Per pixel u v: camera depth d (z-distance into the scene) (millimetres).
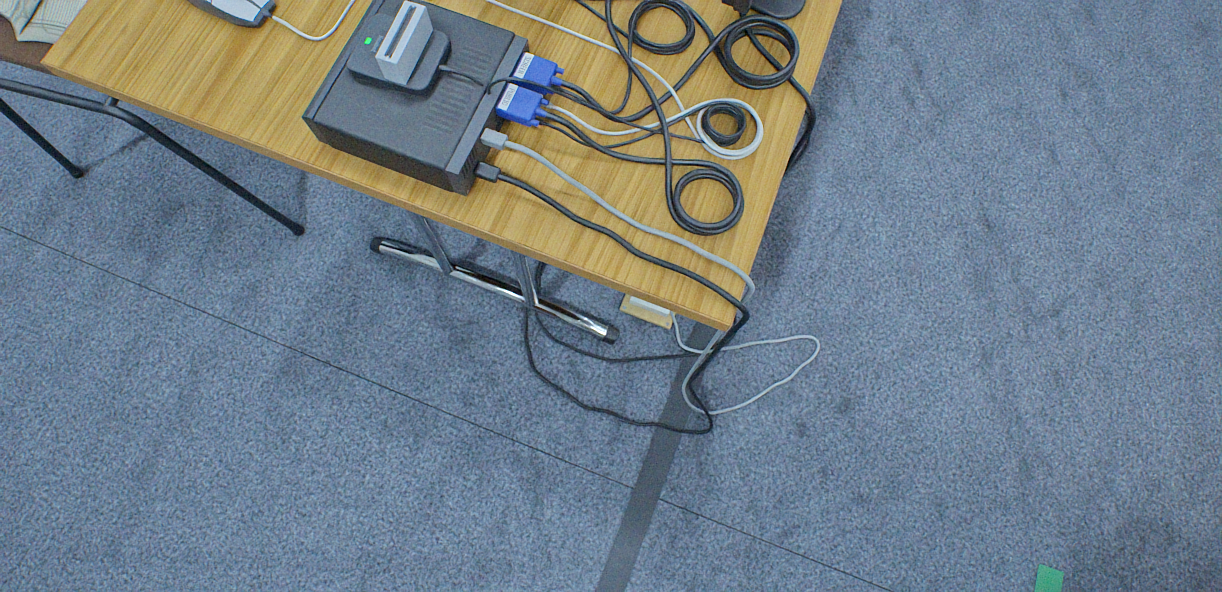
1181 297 1472
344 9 769
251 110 728
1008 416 1381
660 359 1394
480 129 668
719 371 1390
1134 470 1356
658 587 1265
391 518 1285
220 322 1386
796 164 1536
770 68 764
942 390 1393
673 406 1363
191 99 729
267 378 1356
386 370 1368
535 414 1352
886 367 1404
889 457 1349
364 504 1291
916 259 1477
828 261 1469
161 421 1323
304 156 713
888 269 1468
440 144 658
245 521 1275
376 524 1281
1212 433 1384
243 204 1464
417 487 1304
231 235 1442
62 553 1246
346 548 1267
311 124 677
